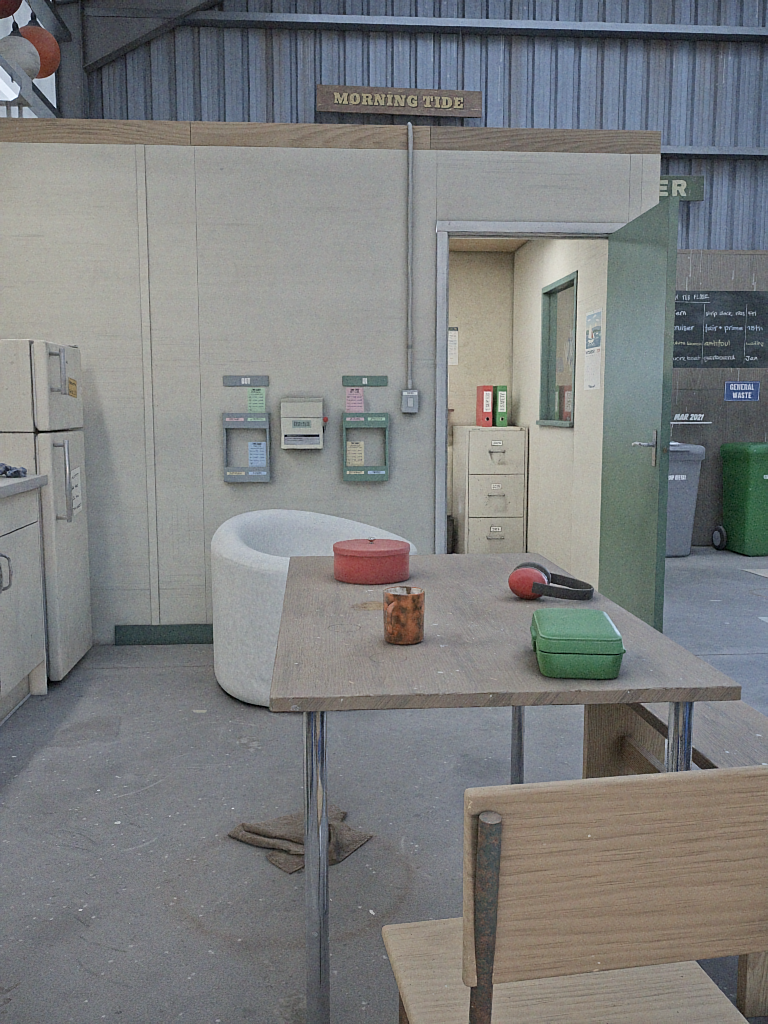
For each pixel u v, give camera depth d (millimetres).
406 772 2904
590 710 2609
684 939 901
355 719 3396
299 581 2271
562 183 4343
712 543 7539
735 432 7436
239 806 2659
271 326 4327
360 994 1809
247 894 2180
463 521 6800
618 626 1803
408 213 4287
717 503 7499
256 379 4347
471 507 6720
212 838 2463
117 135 4171
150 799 2708
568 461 5673
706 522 7513
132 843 2435
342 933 2018
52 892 2190
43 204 4185
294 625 1816
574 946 880
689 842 889
